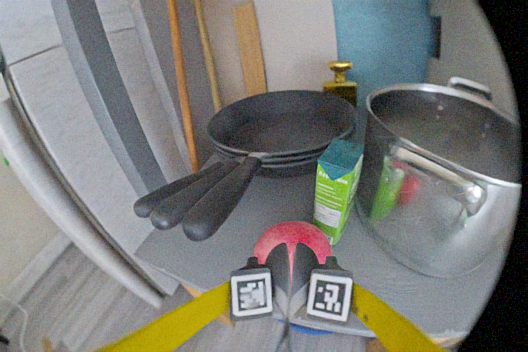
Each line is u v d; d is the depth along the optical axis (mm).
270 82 623
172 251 267
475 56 172
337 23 446
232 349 441
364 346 341
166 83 478
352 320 140
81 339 486
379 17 380
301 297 72
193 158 551
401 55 405
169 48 472
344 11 417
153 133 507
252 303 77
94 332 514
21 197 714
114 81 242
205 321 62
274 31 529
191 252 260
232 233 272
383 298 144
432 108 218
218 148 343
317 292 72
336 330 145
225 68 680
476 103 151
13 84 224
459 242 100
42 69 252
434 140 236
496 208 68
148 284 501
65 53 283
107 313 580
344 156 167
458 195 70
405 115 248
